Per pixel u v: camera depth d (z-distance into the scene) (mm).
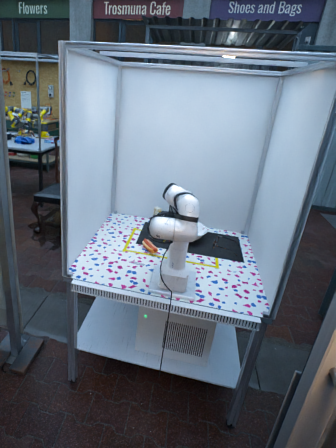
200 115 1698
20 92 5434
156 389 1601
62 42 994
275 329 2075
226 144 1719
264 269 1382
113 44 955
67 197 1206
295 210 1101
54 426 1392
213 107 1667
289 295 2446
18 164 5625
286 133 1349
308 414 338
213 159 1766
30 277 2443
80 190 1394
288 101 1387
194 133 1740
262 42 4196
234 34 3979
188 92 1671
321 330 326
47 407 1470
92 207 1612
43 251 2829
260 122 1636
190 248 1648
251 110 1626
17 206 3782
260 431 1432
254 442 1384
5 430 1362
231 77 1594
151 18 3695
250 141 1682
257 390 1632
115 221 1914
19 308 1663
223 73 1596
